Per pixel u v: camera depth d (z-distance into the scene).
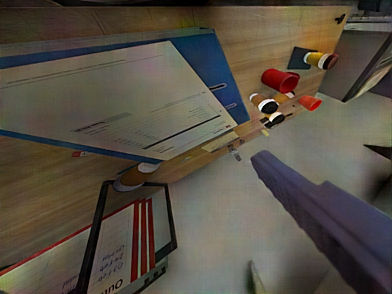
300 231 0.404
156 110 0.203
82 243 0.321
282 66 0.413
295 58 0.412
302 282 0.327
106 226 0.346
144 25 0.178
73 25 0.147
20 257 0.336
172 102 0.209
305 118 0.841
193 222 0.431
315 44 0.433
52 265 0.293
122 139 0.203
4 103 0.116
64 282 0.273
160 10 0.177
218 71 0.222
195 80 0.205
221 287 0.325
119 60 0.140
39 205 0.269
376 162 0.579
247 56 0.310
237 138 0.581
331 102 0.981
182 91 0.206
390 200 0.398
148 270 0.311
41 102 0.128
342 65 0.616
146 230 0.354
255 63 0.340
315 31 0.388
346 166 0.569
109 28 0.163
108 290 0.263
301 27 0.345
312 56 0.402
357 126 0.766
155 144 0.249
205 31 0.170
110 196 0.371
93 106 0.154
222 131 0.352
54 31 0.142
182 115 0.238
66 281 0.274
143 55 0.148
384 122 0.785
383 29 0.477
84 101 0.146
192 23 0.207
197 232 0.411
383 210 0.383
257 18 0.261
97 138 0.181
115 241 0.322
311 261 0.354
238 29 0.255
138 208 0.377
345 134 0.719
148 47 0.146
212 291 0.321
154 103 0.193
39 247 0.350
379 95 1.038
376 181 0.515
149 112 0.198
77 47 0.120
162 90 0.187
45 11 0.132
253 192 0.498
